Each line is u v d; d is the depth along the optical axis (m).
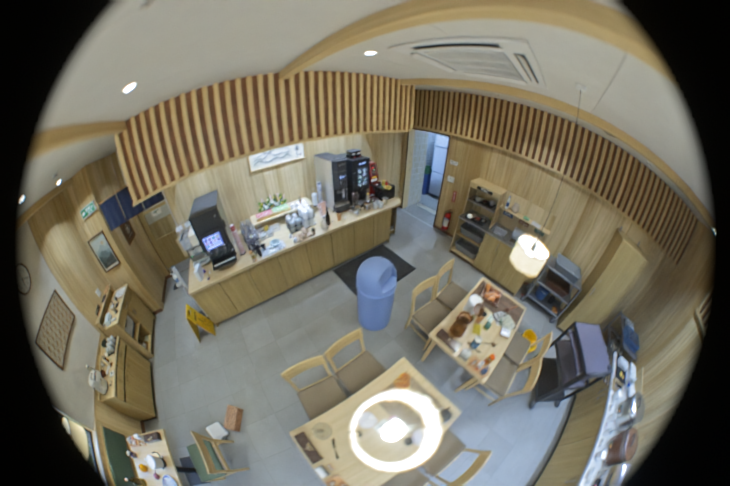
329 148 3.335
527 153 2.271
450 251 3.894
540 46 0.354
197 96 1.083
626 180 0.964
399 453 0.945
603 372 0.703
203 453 0.633
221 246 2.029
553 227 2.336
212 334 2.301
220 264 2.187
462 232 3.540
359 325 2.657
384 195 3.658
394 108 2.566
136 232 2.140
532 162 2.287
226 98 1.276
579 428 0.664
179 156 1.261
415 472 0.926
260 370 2.023
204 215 1.790
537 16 0.146
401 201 5.225
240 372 1.946
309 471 1.120
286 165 3.010
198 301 2.046
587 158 1.438
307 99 1.819
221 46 0.510
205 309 2.165
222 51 0.573
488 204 3.105
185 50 0.363
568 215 2.044
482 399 1.698
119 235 1.550
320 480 1.047
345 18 0.537
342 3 0.398
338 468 0.844
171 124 1.044
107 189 1.230
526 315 2.566
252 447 1.215
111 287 1.395
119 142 0.675
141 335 1.743
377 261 2.120
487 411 0.108
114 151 1.244
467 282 3.241
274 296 2.996
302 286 3.191
